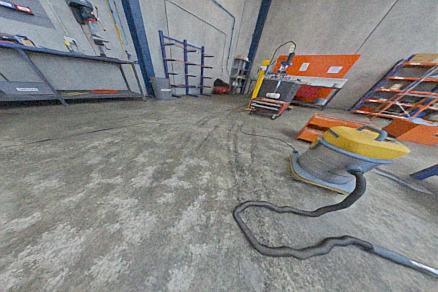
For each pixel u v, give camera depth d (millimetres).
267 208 627
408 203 750
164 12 2478
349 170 589
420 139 1805
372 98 3618
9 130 1049
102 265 390
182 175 775
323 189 786
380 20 3167
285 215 602
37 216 494
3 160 742
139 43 2391
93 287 350
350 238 511
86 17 1675
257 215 588
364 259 472
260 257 447
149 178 727
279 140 1424
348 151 584
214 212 581
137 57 2555
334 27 3660
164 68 3073
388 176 956
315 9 3704
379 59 3470
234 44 4381
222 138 1321
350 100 4234
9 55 1587
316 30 3901
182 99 3225
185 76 3625
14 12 1463
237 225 538
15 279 349
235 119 2027
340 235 543
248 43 4909
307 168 778
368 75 3729
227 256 440
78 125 1263
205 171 829
